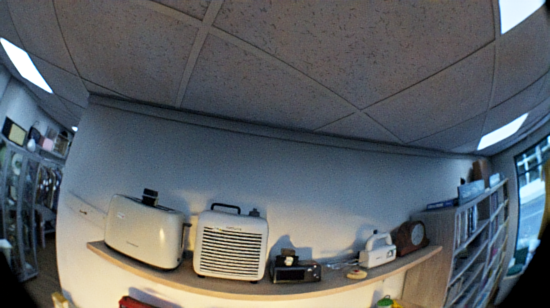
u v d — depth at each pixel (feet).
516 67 0.588
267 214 2.127
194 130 2.464
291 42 1.311
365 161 2.735
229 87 1.923
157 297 1.230
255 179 2.318
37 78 1.795
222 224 1.448
